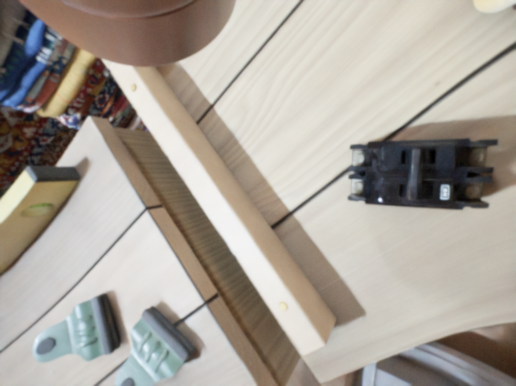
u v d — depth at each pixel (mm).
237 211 291
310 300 284
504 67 227
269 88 309
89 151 392
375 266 279
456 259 249
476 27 231
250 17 311
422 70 246
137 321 383
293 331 269
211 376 334
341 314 298
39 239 466
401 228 265
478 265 243
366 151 230
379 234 274
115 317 403
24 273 488
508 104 227
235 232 287
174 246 348
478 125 234
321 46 281
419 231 259
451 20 236
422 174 202
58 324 398
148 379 334
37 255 471
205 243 414
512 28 225
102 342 384
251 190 331
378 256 277
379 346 285
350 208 284
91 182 396
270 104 310
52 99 854
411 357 900
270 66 306
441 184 194
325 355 311
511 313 240
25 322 492
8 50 752
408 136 255
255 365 323
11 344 509
